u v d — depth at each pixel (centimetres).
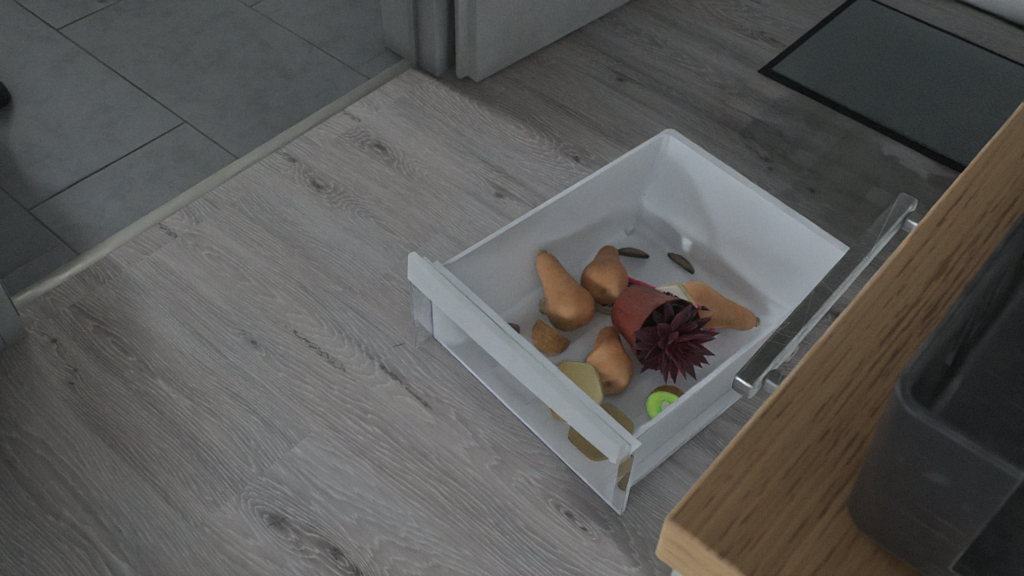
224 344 138.1
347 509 121.7
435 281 121.6
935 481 20.9
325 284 146.1
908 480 21.5
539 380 112.6
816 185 163.8
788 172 165.9
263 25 189.5
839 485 25.1
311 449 127.3
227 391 132.9
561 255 145.0
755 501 24.8
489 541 119.5
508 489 124.3
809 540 24.1
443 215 156.5
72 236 151.0
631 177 147.3
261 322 141.0
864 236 45.9
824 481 25.2
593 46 188.2
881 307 29.2
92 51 182.3
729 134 172.0
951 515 21.2
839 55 187.4
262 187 159.5
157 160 163.0
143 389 132.7
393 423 130.3
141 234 151.7
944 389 26.6
